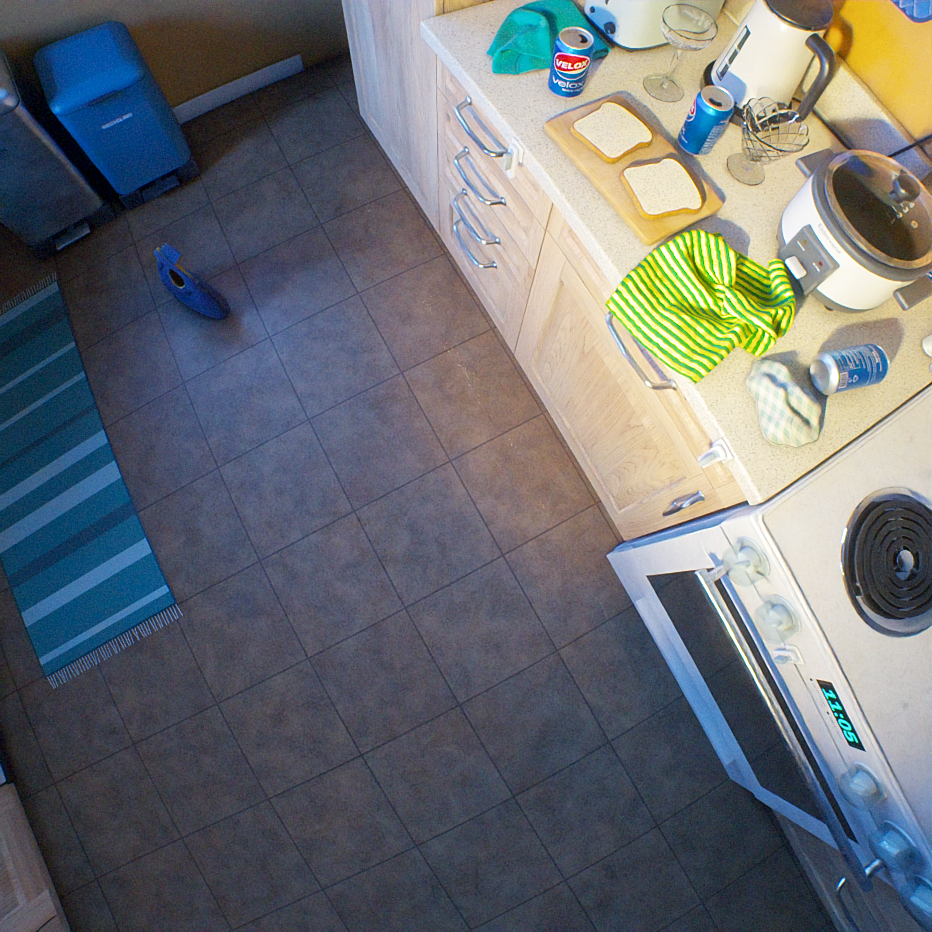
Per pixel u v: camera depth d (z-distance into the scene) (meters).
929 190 0.858
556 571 1.660
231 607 1.588
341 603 1.610
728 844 1.501
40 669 1.505
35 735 1.460
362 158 1.938
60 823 1.409
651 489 1.256
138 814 1.434
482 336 1.805
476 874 1.457
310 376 1.750
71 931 1.347
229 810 1.458
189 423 1.699
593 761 1.546
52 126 1.482
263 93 1.998
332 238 1.858
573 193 0.884
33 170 1.480
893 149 0.879
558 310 1.241
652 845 1.495
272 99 1.992
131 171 1.702
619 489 1.424
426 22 0.965
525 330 1.480
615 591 1.656
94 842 1.405
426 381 1.764
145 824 1.429
